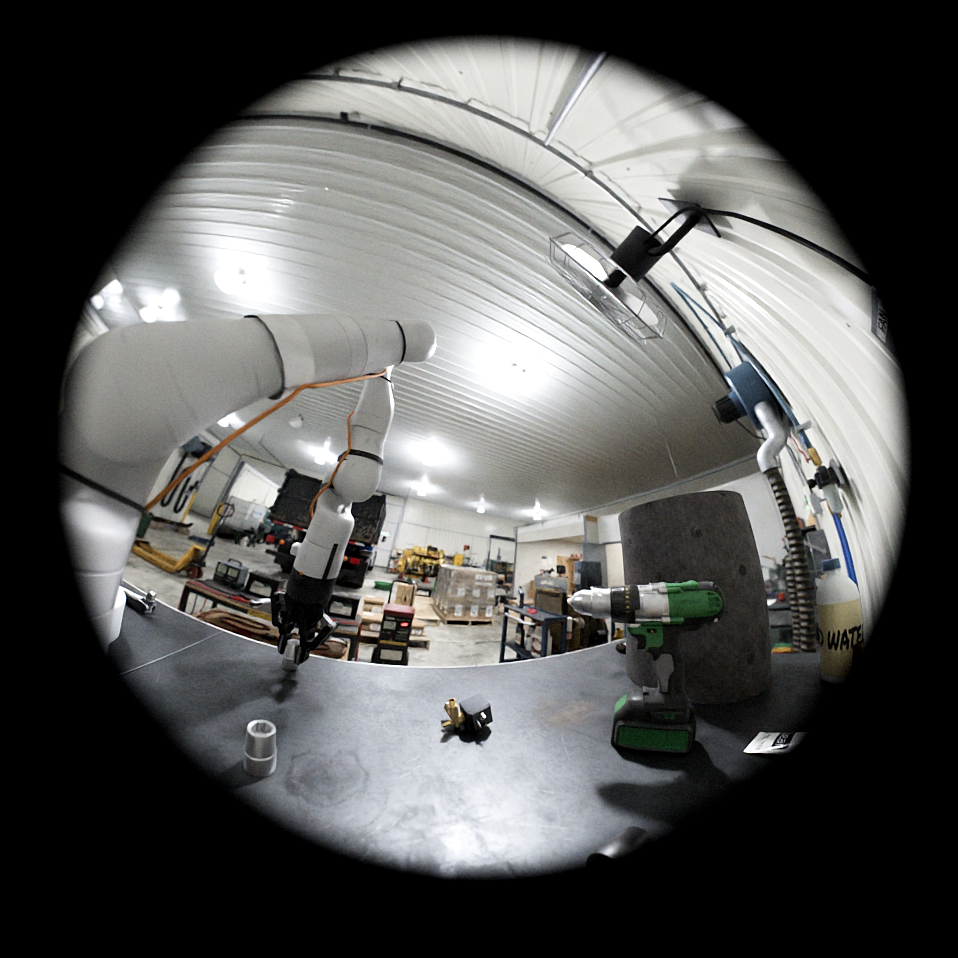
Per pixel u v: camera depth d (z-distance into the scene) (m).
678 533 0.340
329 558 0.281
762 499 2.543
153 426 0.063
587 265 0.491
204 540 3.372
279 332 0.139
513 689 0.305
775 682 0.138
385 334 0.280
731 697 0.154
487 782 0.109
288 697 0.161
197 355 0.083
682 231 0.290
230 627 1.085
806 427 0.397
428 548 7.472
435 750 0.148
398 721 0.186
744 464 5.496
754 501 2.668
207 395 0.094
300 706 0.155
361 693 0.226
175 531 3.031
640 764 0.107
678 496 0.366
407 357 0.355
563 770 0.121
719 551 0.281
